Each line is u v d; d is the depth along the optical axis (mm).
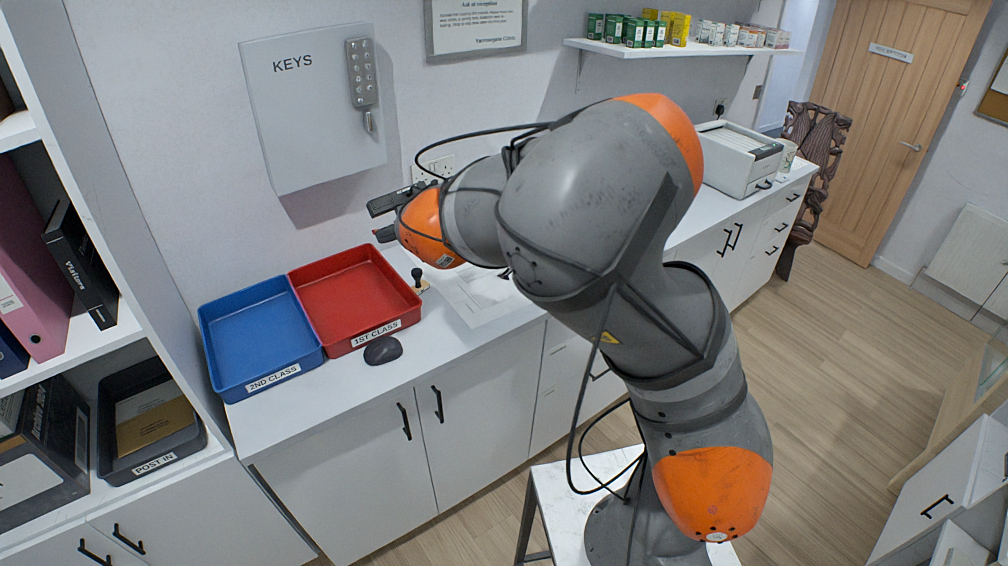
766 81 2204
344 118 997
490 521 1561
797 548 1379
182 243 983
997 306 2100
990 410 1096
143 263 753
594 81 1493
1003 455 964
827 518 1454
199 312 1037
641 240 314
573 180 302
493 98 1300
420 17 1033
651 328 358
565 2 1242
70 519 724
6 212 546
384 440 1059
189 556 976
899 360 2096
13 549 653
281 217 1115
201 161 915
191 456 877
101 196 596
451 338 1060
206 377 968
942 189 2269
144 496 799
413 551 1464
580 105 1519
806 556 1349
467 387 1142
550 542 802
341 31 877
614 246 312
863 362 2103
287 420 867
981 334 2227
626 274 314
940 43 1881
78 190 498
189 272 1030
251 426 850
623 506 686
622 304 336
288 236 1156
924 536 994
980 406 1125
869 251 2745
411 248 712
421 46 1081
